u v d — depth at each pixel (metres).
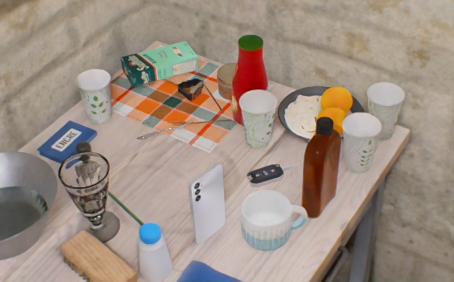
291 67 1.651
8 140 1.521
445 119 1.481
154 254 1.184
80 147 1.367
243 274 1.231
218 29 1.722
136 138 1.517
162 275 1.220
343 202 1.352
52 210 1.370
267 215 1.317
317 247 1.270
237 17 1.659
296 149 1.474
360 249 1.737
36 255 1.285
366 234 1.690
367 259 1.749
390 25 1.425
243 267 1.243
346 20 1.480
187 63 1.668
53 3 1.494
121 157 1.479
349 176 1.405
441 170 1.574
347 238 1.495
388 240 1.818
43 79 1.550
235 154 1.470
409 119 1.537
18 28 1.433
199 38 1.782
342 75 1.574
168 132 1.533
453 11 1.325
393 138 1.487
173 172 1.437
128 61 1.669
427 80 1.450
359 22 1.464
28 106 1.537
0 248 1.211
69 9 1.542
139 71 1.629
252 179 1.388
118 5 1.686
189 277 1.208
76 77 1.646
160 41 1.864
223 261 1.255
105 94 1.513
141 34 1.806
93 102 1.513
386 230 1.799
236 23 1.673
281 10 1.565
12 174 1.363
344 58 1.541
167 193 1.392
